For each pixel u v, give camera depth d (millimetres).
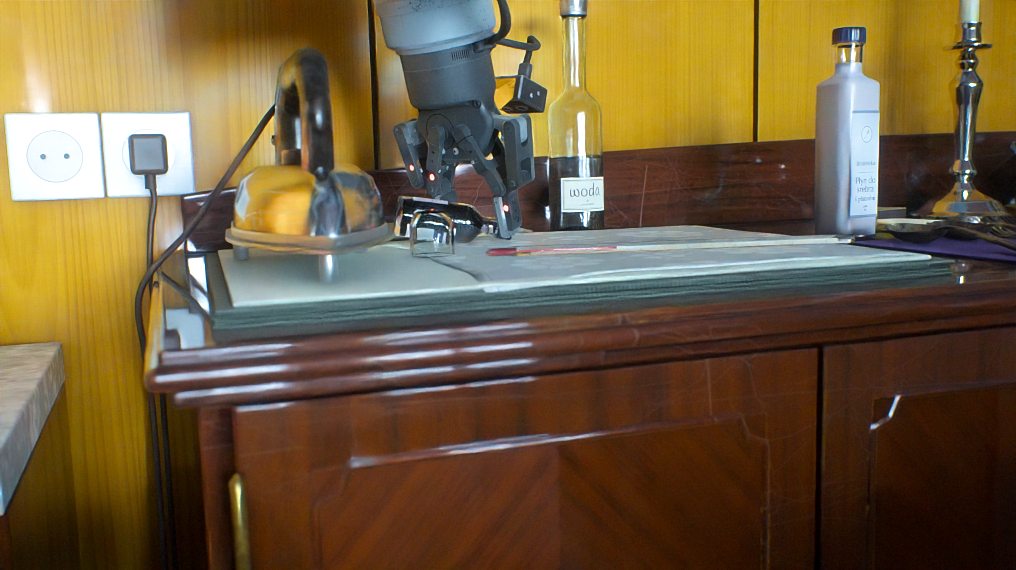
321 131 632
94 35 962
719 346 593
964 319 653
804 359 629
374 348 515
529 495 576
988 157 1287
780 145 1180
